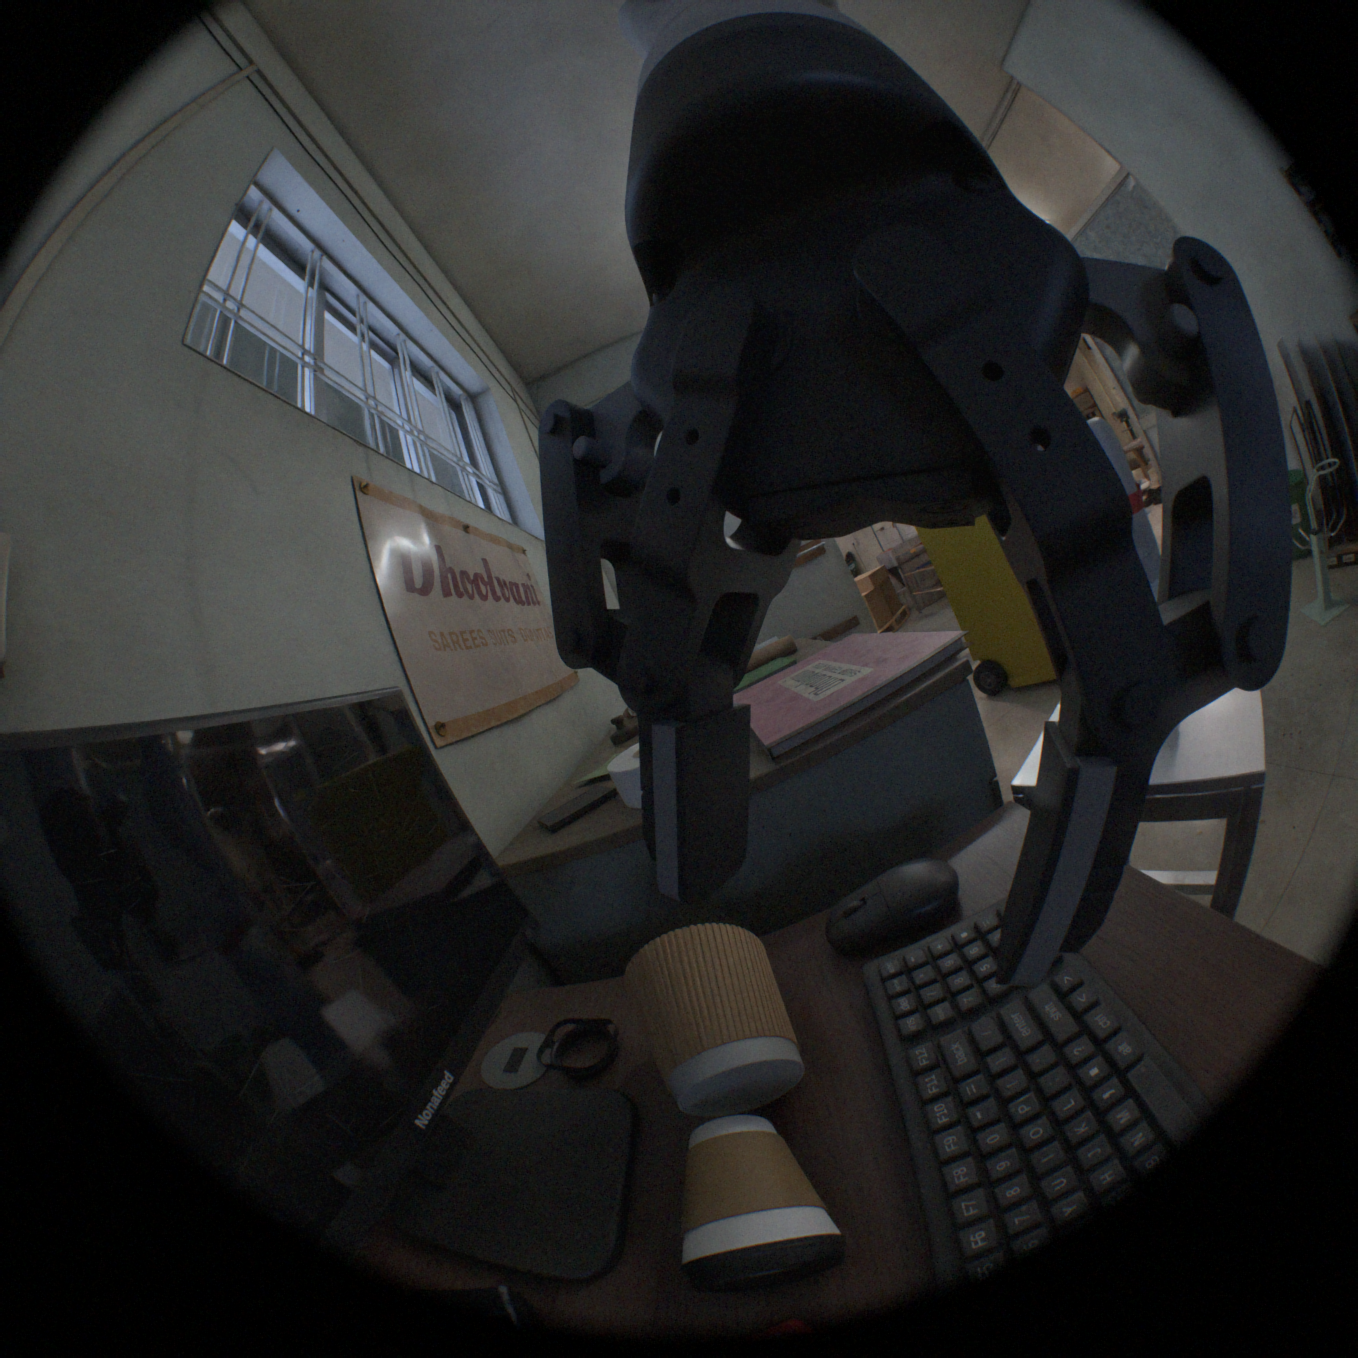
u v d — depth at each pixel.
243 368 1.797
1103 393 4.807
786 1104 0.121
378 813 0.206
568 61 0.716
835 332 0.051
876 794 0.423
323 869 0.143
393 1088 0.075
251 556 0.310
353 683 0.411
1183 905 0.077
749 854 0.426
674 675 0.067
